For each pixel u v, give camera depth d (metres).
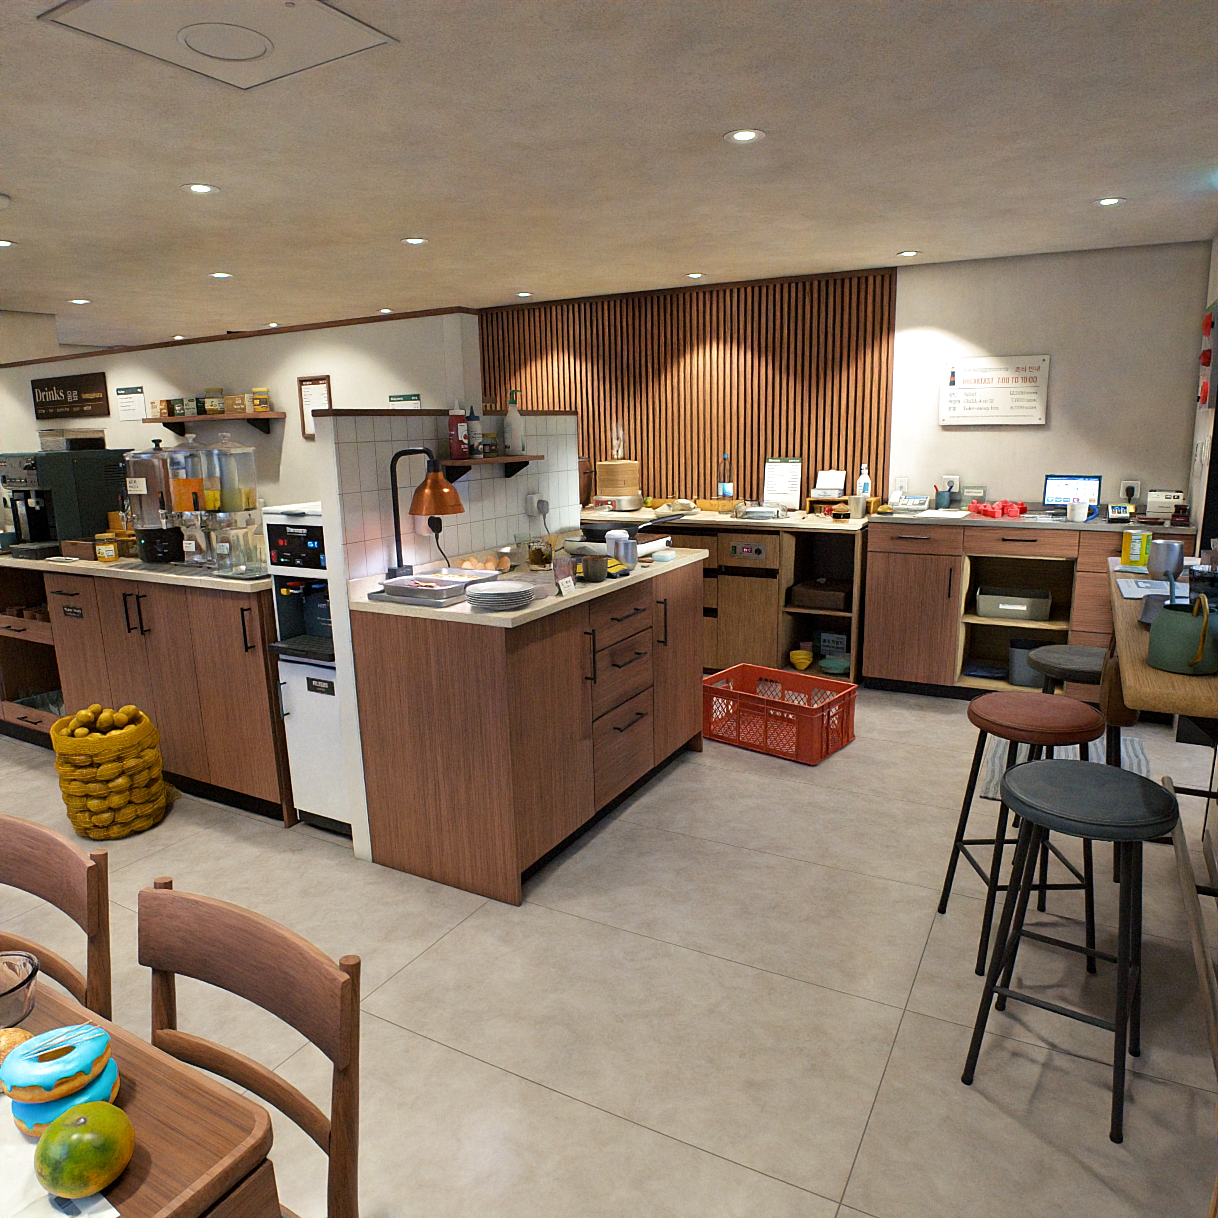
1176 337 3.936
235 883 2.659
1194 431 3.963
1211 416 3.456
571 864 2.750
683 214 3.303
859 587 4.359
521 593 2.411
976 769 2.275
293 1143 1.660
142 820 2.995
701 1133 1.674
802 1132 1.669
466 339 2.974
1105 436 4.161
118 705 3.377
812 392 4.812
